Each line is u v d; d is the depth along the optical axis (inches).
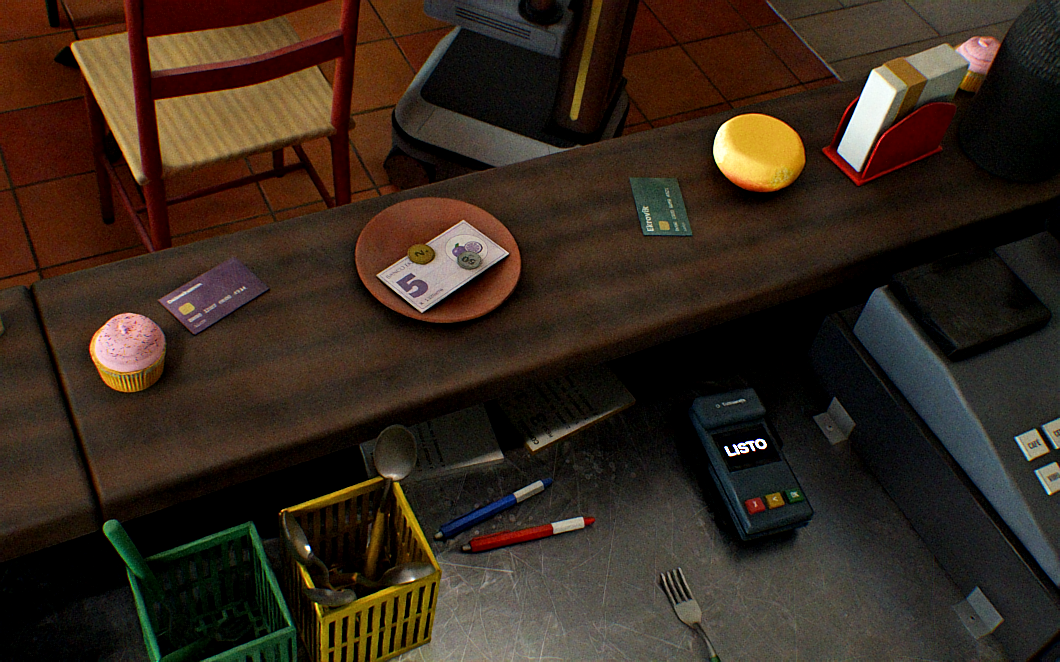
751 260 48.54
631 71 124.77
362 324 43.51
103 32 116.58
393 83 118.03
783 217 50.46
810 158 53.19
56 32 115.63
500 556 46.32
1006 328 46.97
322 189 95.82
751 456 49.10
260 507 46.16
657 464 50.14
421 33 123.84
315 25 122.03
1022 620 45.54
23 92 109.67
